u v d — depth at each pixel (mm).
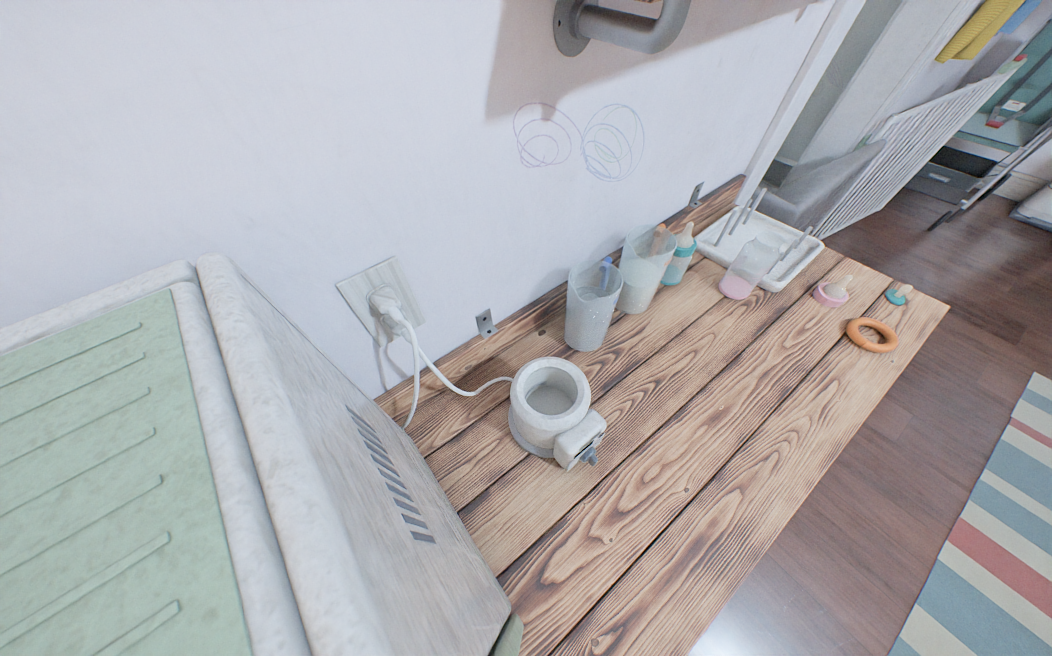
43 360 155
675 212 725
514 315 573
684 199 710
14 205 185
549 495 473
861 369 569
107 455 127
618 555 430
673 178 622
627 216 609
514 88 319
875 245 1939
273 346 176
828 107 1802
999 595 1025
